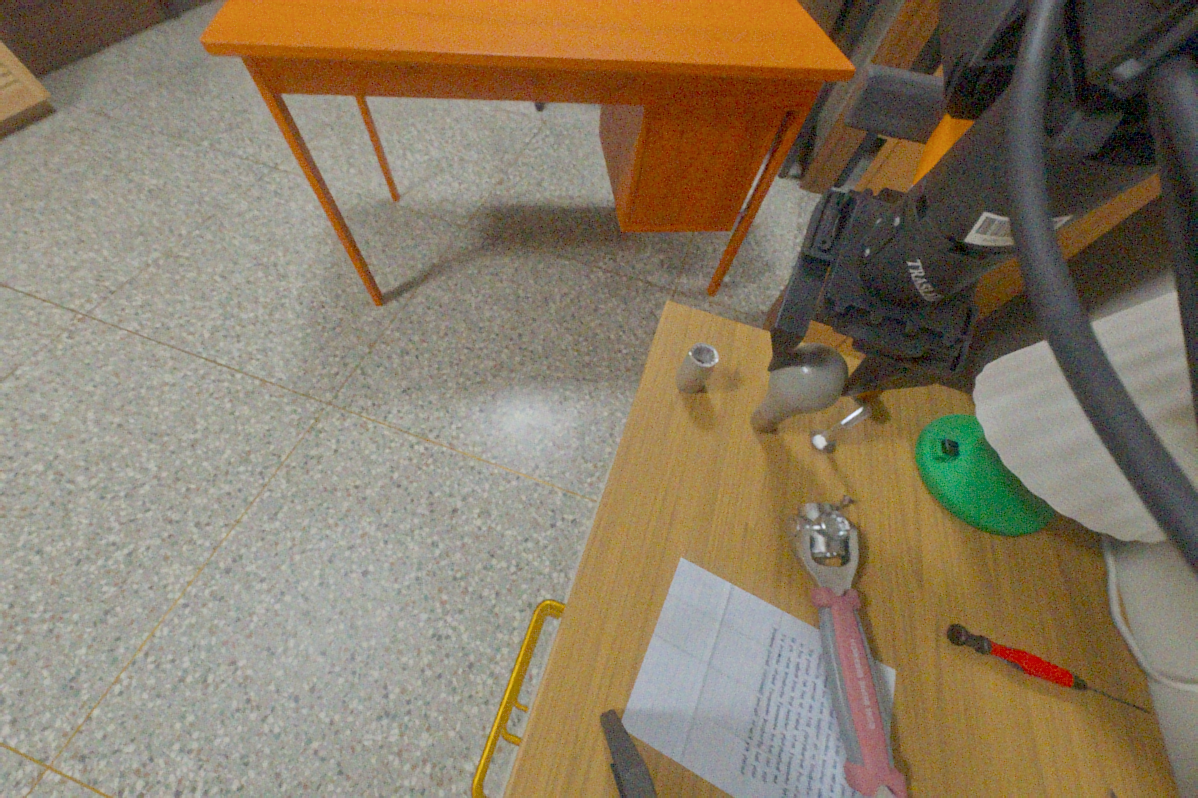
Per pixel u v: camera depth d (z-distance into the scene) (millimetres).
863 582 329
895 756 276
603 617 302
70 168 1592
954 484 355
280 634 917
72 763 790
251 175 1656
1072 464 262
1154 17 99
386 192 1672
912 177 696
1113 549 366
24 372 1170
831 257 255
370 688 883
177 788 785
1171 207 99
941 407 420
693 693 284
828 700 288
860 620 315
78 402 1140
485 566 1019
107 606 917
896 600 325
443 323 1373
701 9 964
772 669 295
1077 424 258
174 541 991
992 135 147
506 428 1205
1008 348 540
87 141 1677
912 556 343
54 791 770
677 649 296
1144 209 435
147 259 1404
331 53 749
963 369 602
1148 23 100
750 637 303
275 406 1181
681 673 289
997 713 293
